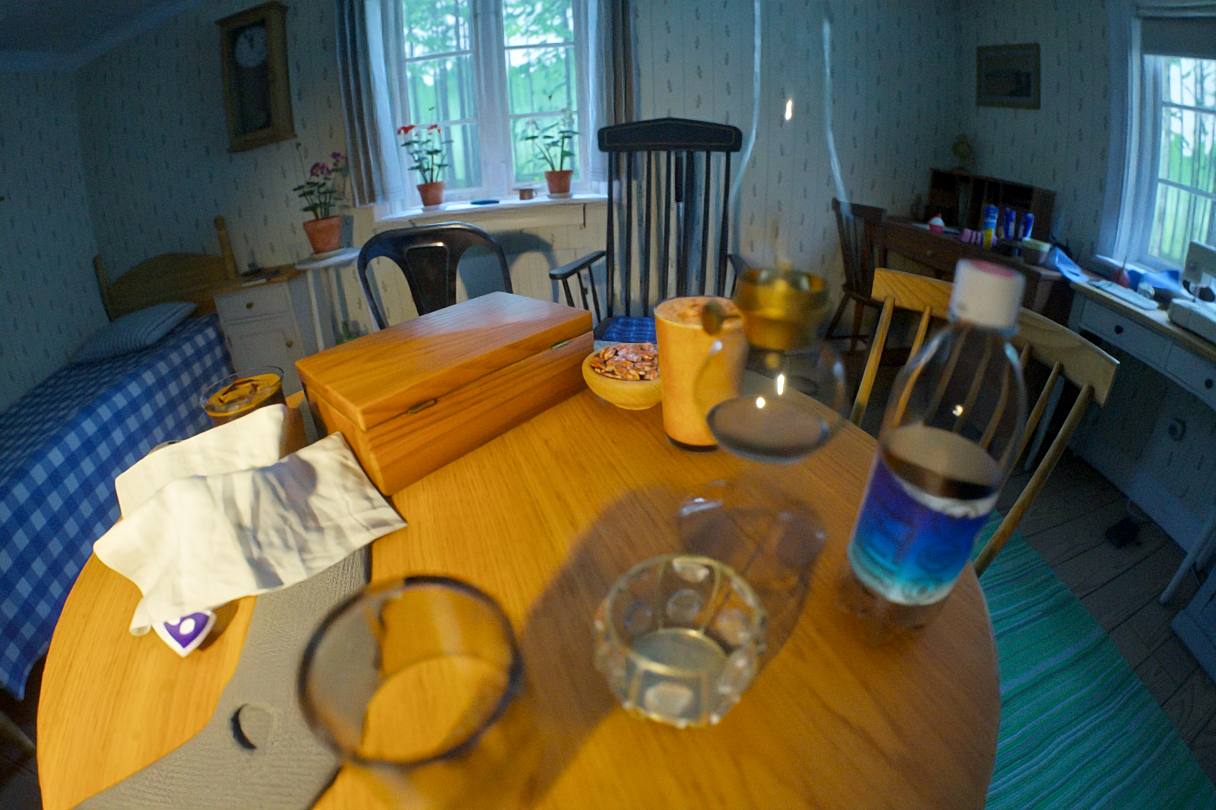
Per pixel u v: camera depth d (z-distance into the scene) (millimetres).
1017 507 501
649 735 224
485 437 477
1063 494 1347
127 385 1266
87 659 218
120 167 1613
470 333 500
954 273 1629
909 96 1923
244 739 200
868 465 419
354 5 1430
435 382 415
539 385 515
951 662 235
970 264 180
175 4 1287
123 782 148
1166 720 530
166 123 1584
